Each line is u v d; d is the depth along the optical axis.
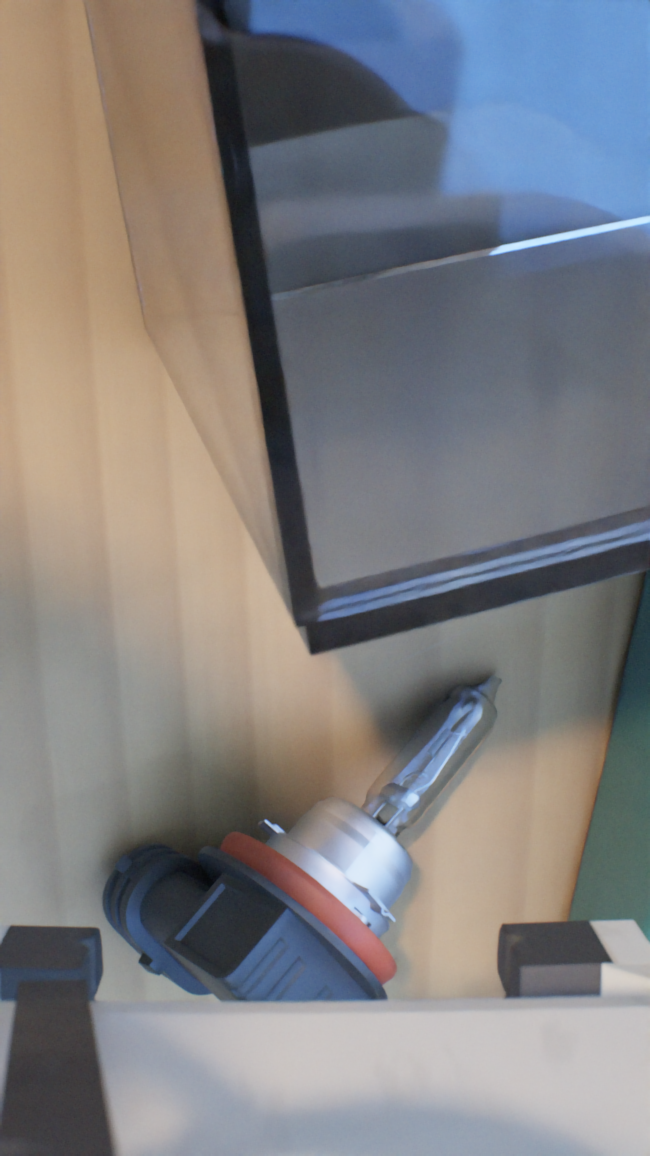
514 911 0.252
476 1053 0.111
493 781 0.239
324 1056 0.111
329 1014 0.118
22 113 0.179
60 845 0.224
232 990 0.198
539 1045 0.112
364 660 0.223
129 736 0.219
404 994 0.254
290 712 0.224
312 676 0.222
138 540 0.207
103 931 0.233
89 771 0.220
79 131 0.182
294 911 0.199
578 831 0.248
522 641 0.229
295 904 0.199
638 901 0.227
